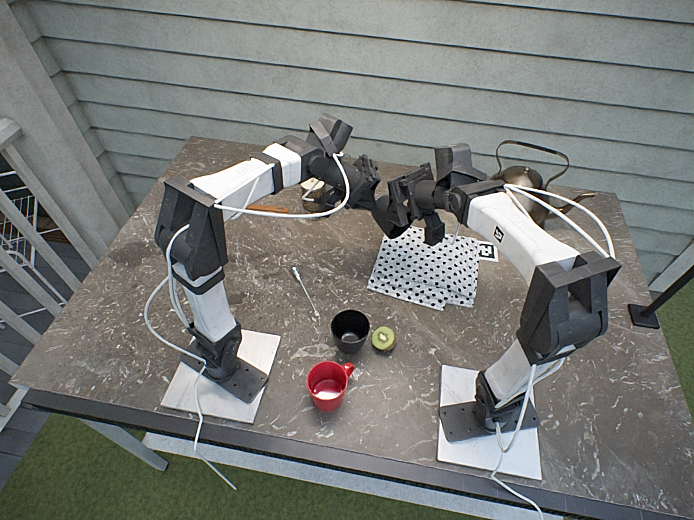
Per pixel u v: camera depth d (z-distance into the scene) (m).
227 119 1.623
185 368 0.893
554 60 1.256
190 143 1.418
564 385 0.908
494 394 0.725
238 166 0.645
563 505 0.763
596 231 1.212
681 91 1.253
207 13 1.322
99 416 0.838
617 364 0.944
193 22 1.363
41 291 1.637
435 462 0.800
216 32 1.373
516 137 1.471
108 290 1.027
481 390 0.758
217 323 0.744
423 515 1.502
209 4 1.302
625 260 1.144
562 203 1.284
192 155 1.377
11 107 1.359
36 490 1.513
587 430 0.848
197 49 1.422
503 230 0.603
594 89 1.291
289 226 1.185
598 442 0.834
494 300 1.045
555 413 0.868
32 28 1.448
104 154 1.896
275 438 0.822
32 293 1.619
